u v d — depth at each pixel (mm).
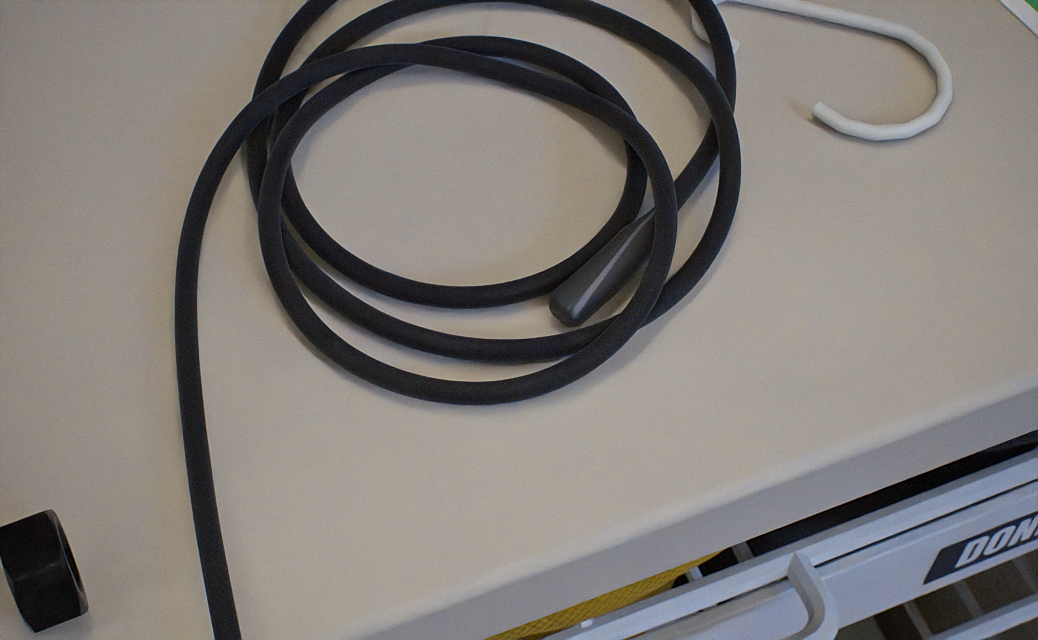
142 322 383
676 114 424
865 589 654
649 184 410
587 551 350
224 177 410
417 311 386
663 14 447
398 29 443
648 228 388
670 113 425
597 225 402
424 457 362
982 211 405
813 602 594
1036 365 377
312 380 374
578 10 441
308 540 349
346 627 337
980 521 643
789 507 375
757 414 369
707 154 405
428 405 370
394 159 414
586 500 355
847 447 365
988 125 423
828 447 364
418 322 384
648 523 353
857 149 418
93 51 437
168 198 406
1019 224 403
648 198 407
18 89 428
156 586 342
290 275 382
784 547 611
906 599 689
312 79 416
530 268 394
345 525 351
